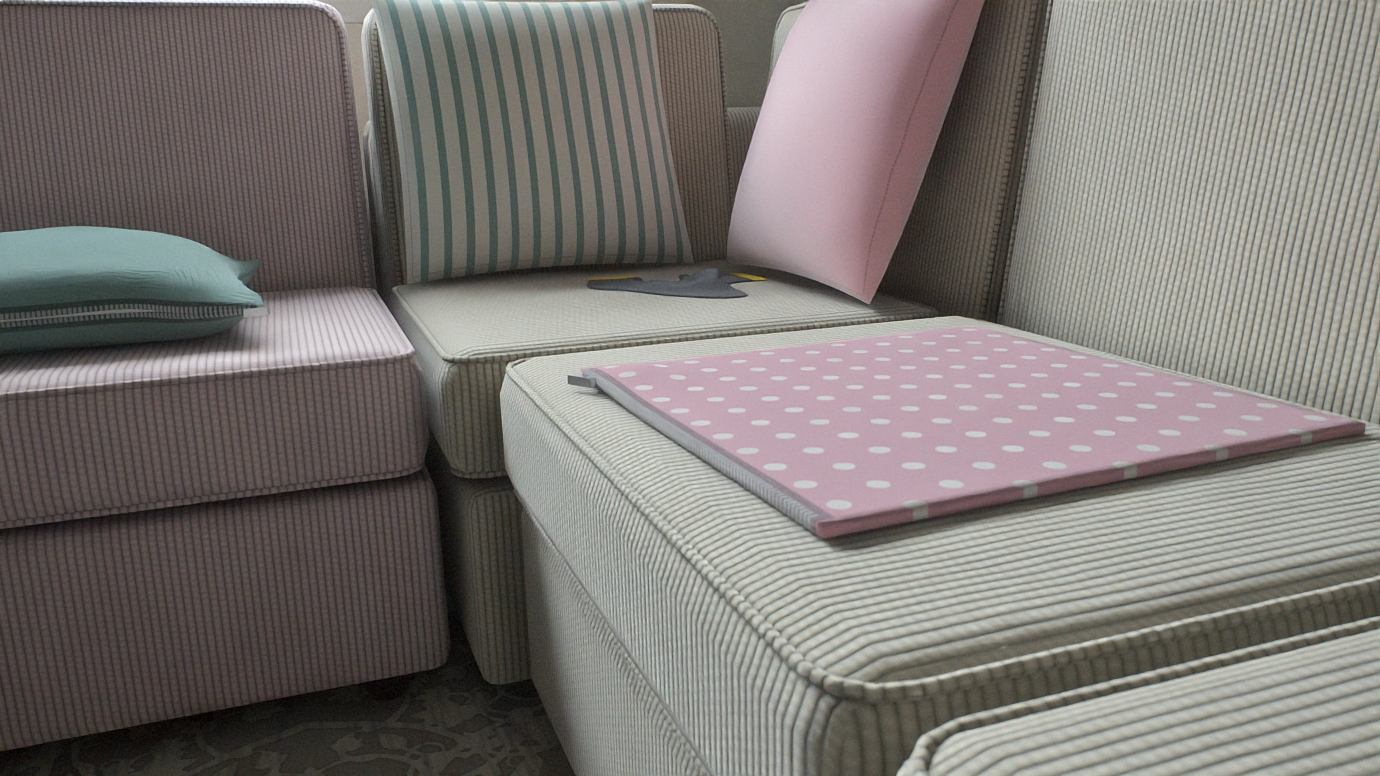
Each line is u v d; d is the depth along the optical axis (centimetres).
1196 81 105.3
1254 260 98.2
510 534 120.5
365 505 121.1
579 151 166.2
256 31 165.3
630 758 83.4
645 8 180.7
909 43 133.7
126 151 160.8
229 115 164.6
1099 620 52.0
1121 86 114.7
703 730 60.7
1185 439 74.5
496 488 120.5
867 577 56.4
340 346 119.9
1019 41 132.7
